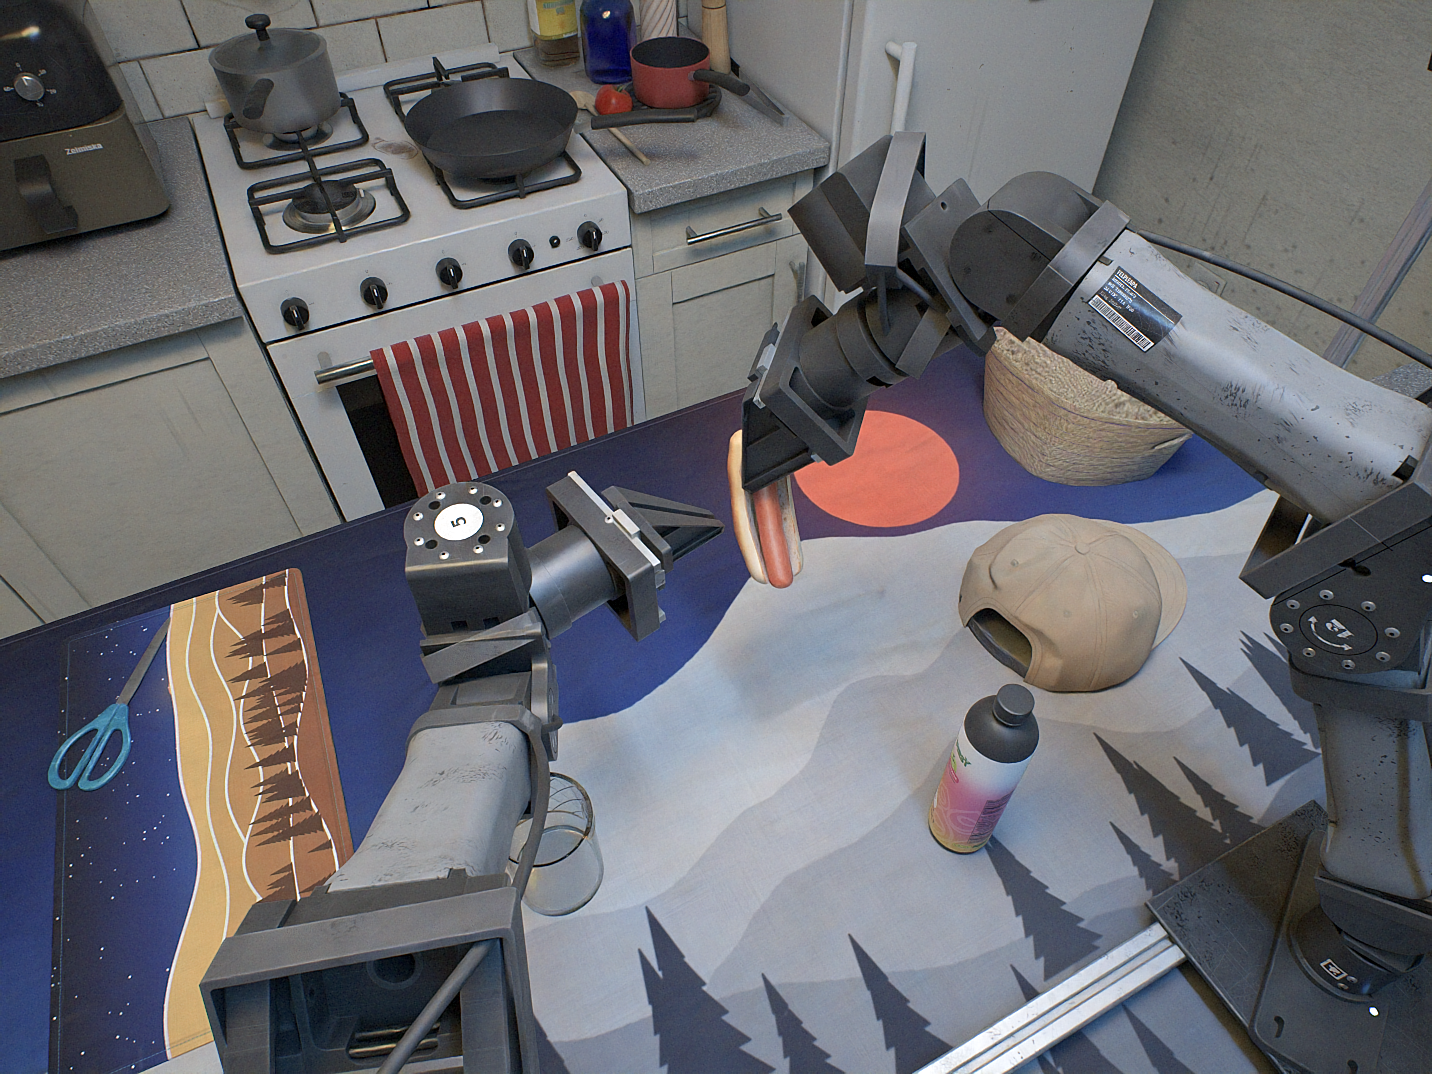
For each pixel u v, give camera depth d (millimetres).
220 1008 286
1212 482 1065
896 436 1120
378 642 928
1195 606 949
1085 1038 688
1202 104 1856
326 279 1354
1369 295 903
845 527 1024
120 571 1573
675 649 919
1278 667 900
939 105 1545
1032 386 1048
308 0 1623
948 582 972
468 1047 285
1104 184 2147
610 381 1636
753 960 726
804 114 1630
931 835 792
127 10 1519
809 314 622
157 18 1544
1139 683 889
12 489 1391
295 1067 305
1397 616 444
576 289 1553
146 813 807
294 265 1338
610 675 900
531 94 1542
